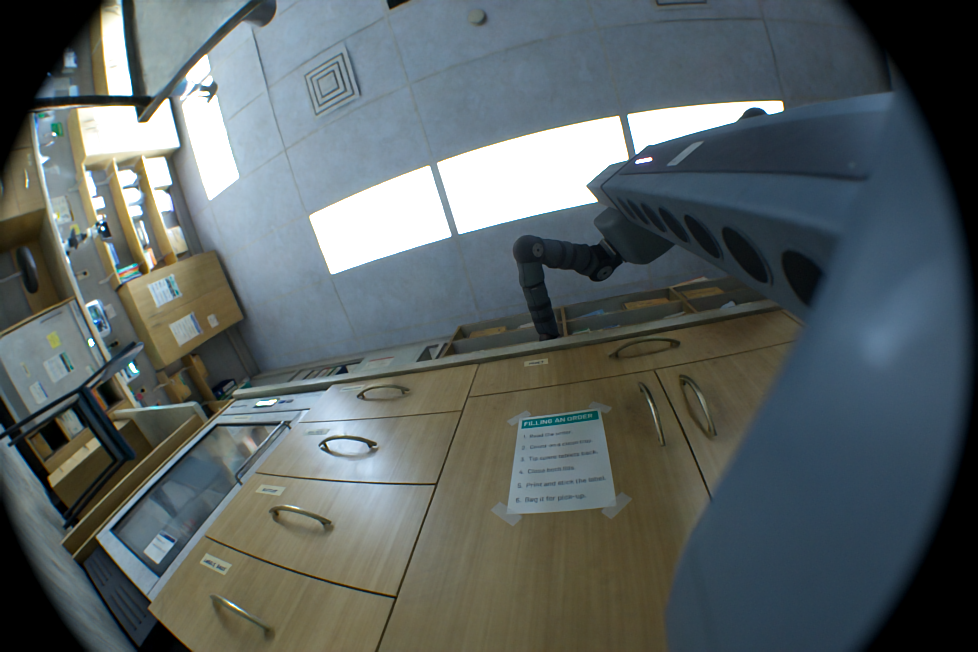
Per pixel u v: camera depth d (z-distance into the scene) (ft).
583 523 1.205
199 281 8.329
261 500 1.807
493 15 5.235
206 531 1.584
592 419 1.759
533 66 5.670
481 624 0.924
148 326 6.541
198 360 8.268
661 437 1.416
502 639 0.856
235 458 2.488
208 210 8.644
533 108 6.117
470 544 1.265
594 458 1.503
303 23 5.680
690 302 5.382
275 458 2.238
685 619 0.205
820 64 3.755
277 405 3.242
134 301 6.169
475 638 0.878
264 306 9.928
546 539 1.191
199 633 0.907
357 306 9.203
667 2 4.267
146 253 6.812
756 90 4.706
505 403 2.154
